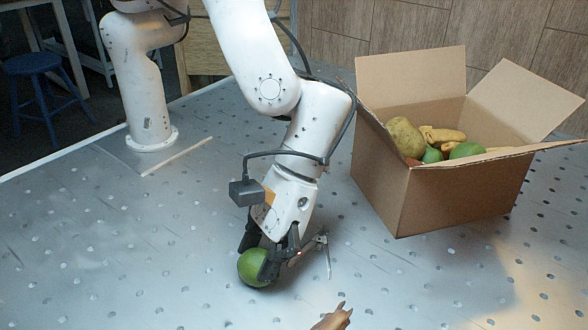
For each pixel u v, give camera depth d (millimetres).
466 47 1140
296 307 647
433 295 666
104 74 2962
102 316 633
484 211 798
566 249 748
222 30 547
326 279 692
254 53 532
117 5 789
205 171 938
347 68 1422
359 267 713
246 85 543
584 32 957
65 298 660
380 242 761
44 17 4492
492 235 776
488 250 745
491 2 1051
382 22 1265
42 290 672
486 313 639
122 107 2804
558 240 766
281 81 537
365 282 687
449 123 929
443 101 888
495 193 776
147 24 858
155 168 939
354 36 1349
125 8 790
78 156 985
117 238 767
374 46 1319
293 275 698
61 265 719
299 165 600
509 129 795
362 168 856
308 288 677
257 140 1045
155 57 3210
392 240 765
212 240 775
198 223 800
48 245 752
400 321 628
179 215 823
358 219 810
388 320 629
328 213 824
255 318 631
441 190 725
